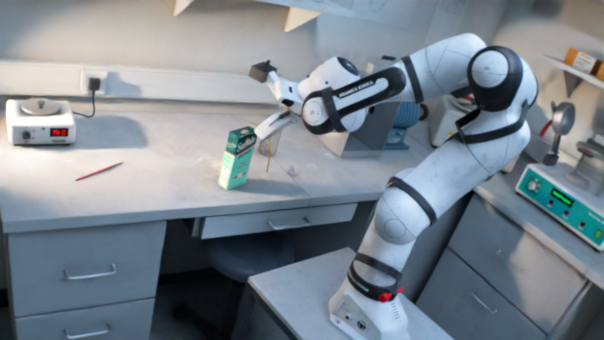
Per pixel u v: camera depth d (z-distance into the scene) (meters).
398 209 0.919
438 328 1.209
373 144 1.967
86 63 1.489
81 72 1.478
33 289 1.158
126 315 1.379
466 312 2.065
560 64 1.982
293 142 1.827
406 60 0.988
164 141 1.547
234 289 1.756
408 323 1.198
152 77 1.617
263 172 1.548
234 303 1.786
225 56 1.768
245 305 1.221
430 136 2.371
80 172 1.256
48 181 1.178
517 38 2.412
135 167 1.358
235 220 1.400
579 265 1.616
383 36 2.112
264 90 1.890
